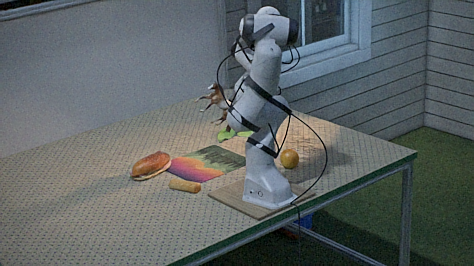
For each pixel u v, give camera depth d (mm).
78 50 3879
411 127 6124
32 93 3777
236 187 3334
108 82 4037
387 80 5785
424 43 5964
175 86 4319
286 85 5091
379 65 5682
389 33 5665
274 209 3141
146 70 4169
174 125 4048
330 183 3364
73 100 3932
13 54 3663
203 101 4357
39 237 3039
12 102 3722
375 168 3482
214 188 3367
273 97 3154
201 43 4359
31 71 3744
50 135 3898
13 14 3588
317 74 5254
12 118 3742
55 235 3048
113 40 3993
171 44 4230
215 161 3613
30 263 2865
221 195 3272
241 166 3552
